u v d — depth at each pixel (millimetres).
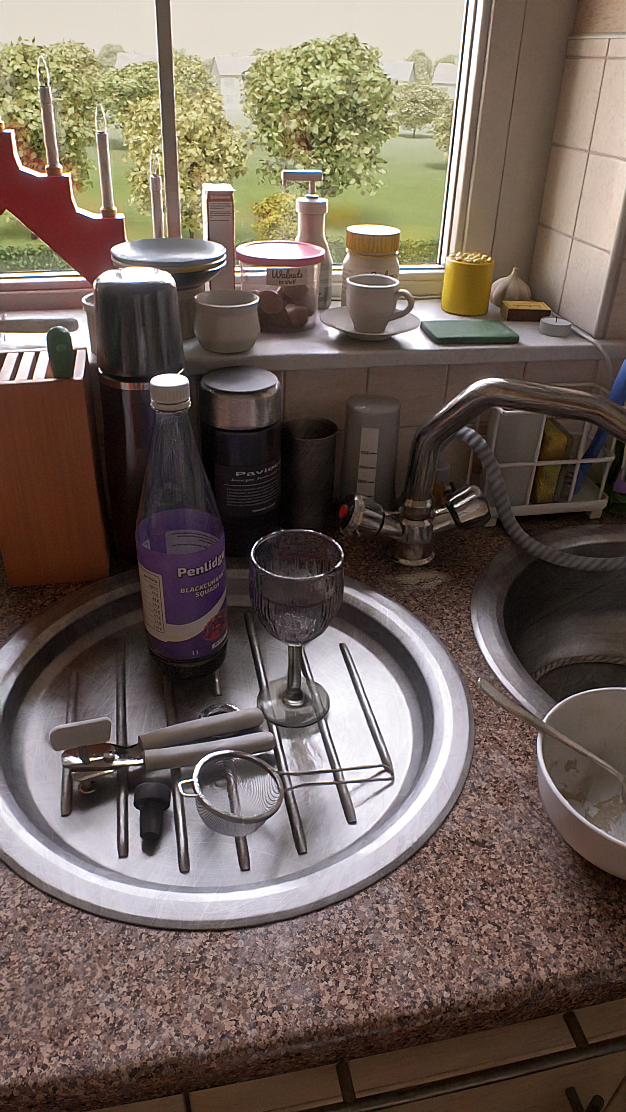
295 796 634
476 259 963
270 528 869
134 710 712
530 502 972
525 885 536
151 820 589
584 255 941
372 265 939
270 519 863
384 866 543
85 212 893
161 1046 439
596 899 527
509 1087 629
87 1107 435
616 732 615
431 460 809
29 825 566
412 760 668
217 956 487
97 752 640
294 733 694
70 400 718
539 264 1051
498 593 830
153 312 712
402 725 706
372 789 643
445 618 793
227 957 486
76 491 770
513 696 697
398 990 471
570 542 927
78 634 781
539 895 529
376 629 792
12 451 733
